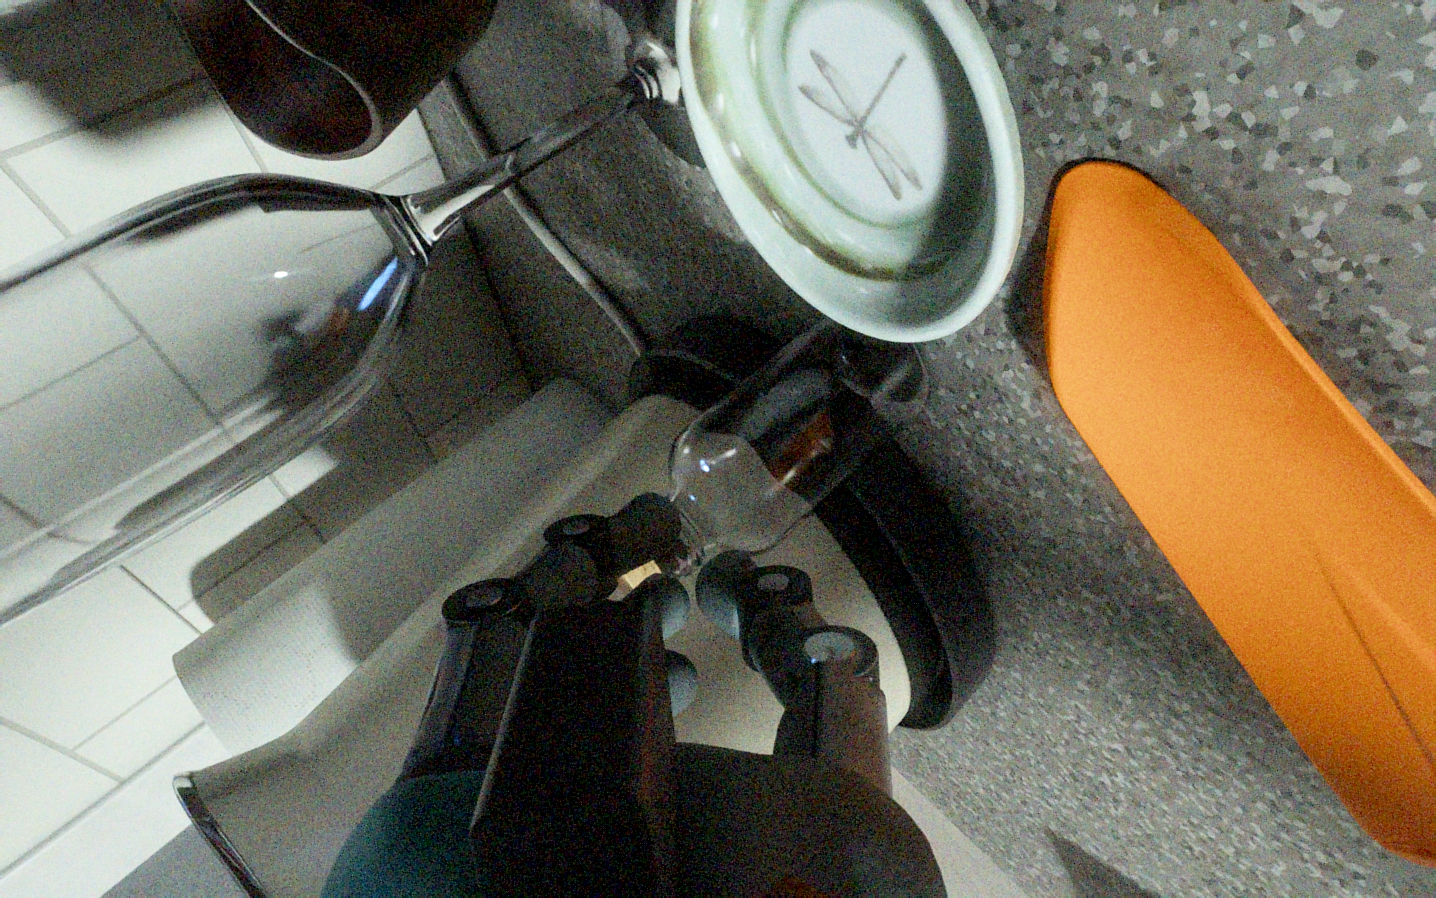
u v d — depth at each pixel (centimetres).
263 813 25.2
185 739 53.6
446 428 55.7
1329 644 19.1
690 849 9.5
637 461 30.1
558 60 31.2
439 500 46.7
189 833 73.2
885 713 16.0
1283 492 17.9
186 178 38.9
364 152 29.5
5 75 33.0
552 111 33.8
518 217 42.9
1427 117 13.4
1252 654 20.3
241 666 42.2
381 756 25.9
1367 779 20.2
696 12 20.6
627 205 33.6
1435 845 20.1
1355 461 16.0
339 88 31.5
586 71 30.2
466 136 41.8
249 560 50.7
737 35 21.3
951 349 24.1
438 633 27.9
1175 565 20.3
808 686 15.7
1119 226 17.6
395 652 28.1
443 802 10.6
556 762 7.7
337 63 24.7
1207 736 25.8
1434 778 19.2
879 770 14.2
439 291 50.4
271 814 25.2
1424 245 14.3
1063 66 17.0
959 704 32.0
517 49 33.0
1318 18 13.6
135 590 46.9
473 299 52.2
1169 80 15.6
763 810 10.3
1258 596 19.6
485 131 39.8
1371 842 23.4
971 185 18.9
